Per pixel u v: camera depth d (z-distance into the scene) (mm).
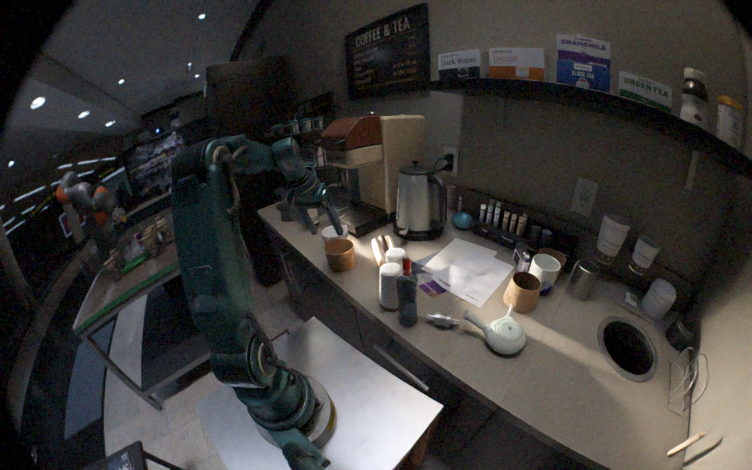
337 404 387
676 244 378
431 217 749
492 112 674
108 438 481
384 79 895
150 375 898
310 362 464
